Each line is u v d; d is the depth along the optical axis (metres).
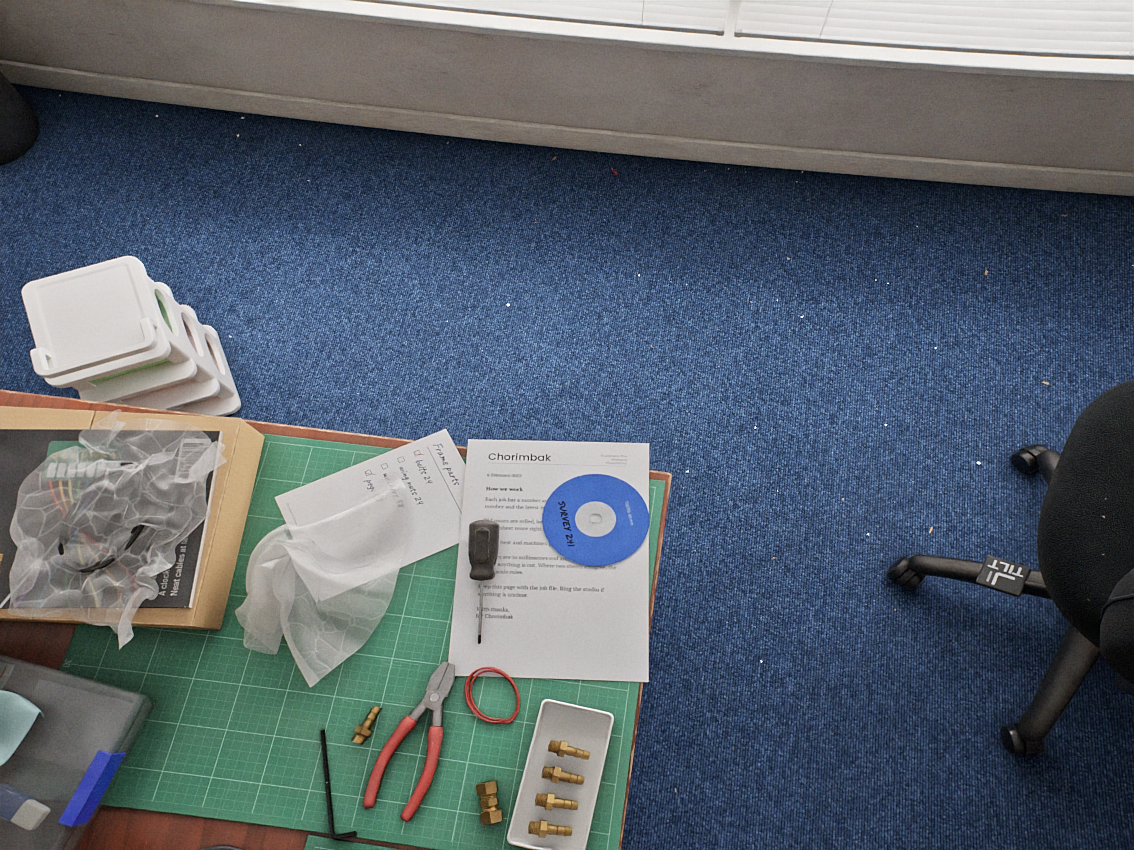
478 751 0.965
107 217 2.101
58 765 0.973
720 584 1.758
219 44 1.982
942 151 1.980
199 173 2.138
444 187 2.107
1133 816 1.604
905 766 1.636
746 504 1.813
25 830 0.956
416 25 1.786
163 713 0.987
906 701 1.674
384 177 2.121
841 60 1.715
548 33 1.753
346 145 2.156
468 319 1.983
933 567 1.663
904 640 1.712
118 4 1.914
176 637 1.015
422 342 1.966
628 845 1.604
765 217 2.051
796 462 1.842
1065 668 1.573
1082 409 1.864
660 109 1.965
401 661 0.997
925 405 1.877
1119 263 1.979
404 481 1.070
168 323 1.742
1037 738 1.564
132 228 2.089
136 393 1.697
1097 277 1.969
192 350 1.743
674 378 1.917
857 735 1.656
